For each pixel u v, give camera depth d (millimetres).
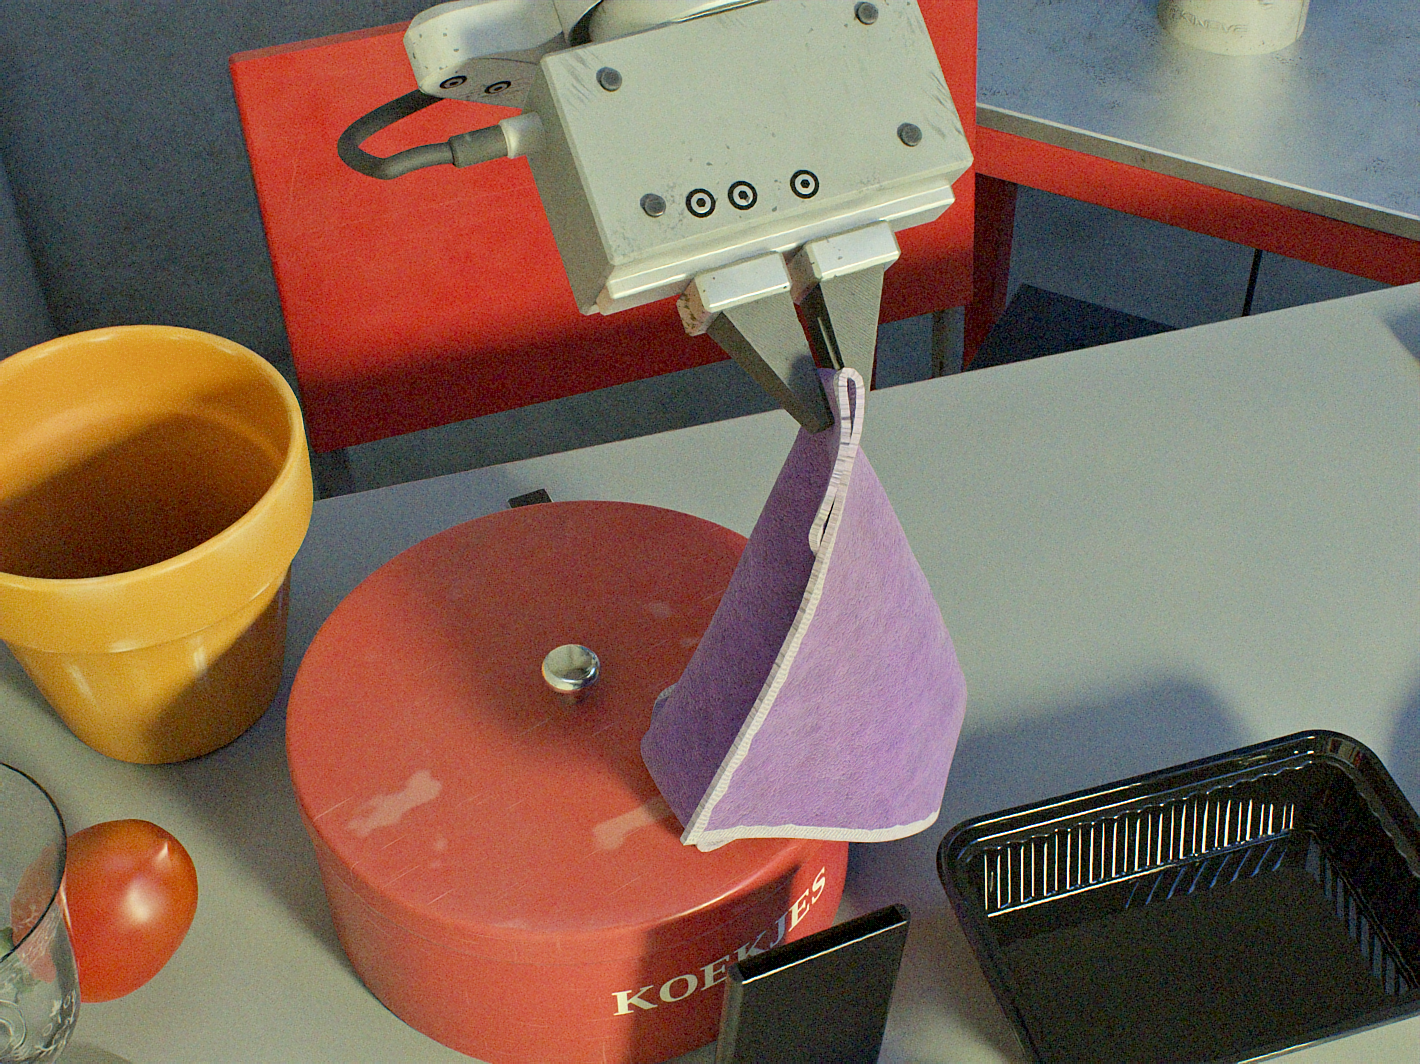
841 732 654
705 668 668
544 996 696
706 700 669
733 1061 663
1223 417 966
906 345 2139
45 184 1929
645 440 961
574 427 2059
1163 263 2227
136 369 829
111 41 1851
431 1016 728
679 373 2114
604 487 940
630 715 729
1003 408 973
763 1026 658
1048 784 818
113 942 711
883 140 587
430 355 1167
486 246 1140
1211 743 831
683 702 677
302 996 756
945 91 593
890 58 591
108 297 2030
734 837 655
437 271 1139
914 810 706
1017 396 979
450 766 715
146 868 716
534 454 2033
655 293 593
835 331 594
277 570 770
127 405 837
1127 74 1305
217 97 1916
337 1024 748
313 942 772
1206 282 2203
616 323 1194
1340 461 944
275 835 807
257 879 792
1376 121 1265
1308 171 1230
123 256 2004
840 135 584
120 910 710
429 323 1156
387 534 921
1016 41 1333
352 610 769
